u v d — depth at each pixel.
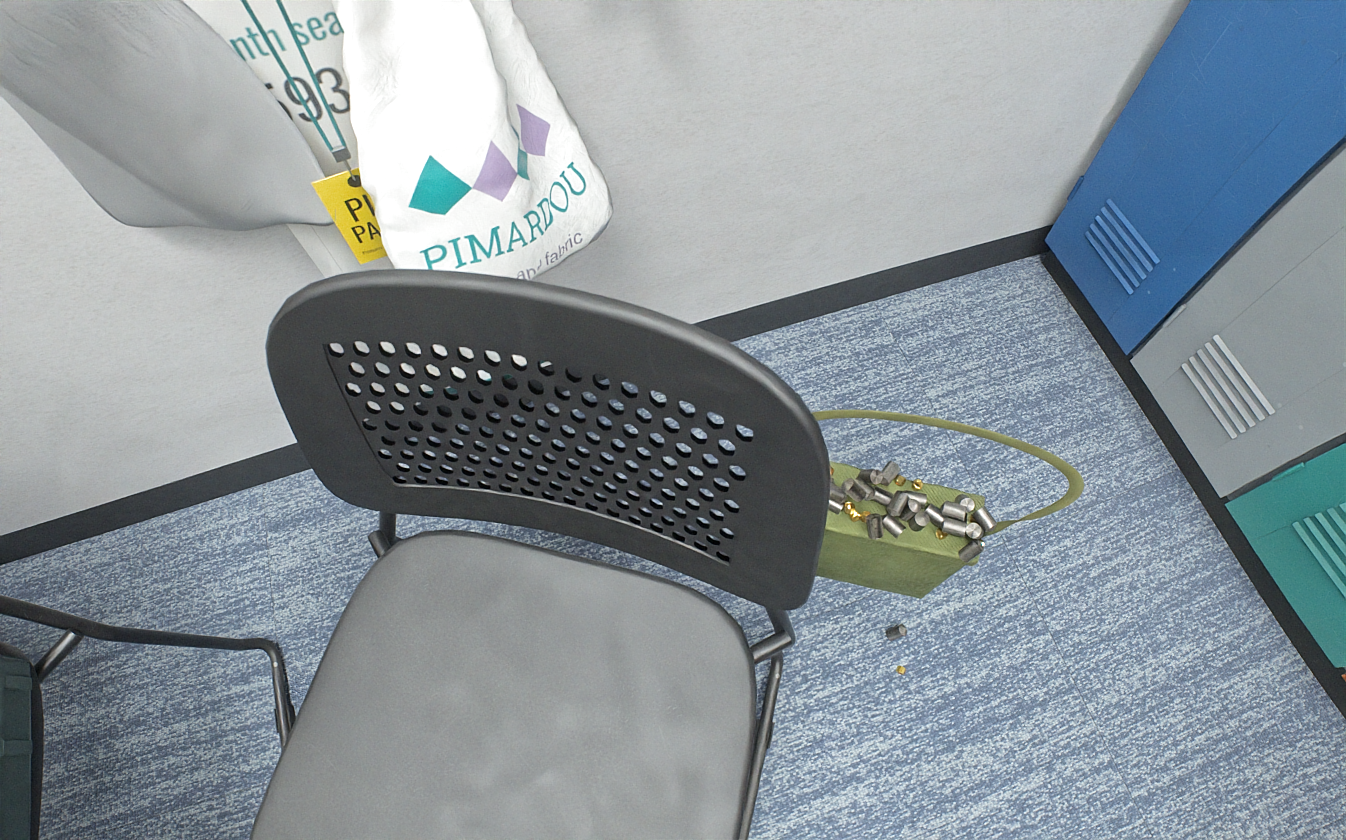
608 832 0.585
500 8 0.592
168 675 1.078
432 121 0.554
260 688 1.070
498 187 0.605
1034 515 0.830
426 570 0.697
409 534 1.191
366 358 0.505
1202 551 1.130
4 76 0.374
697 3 0.710
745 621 1.112
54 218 0.657
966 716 1.029
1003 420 1.260
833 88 0.874
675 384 0.452
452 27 0.527
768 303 1.273
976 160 1.094
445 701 0.640
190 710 1.052
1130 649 1.061
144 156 0.500
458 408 0.540
